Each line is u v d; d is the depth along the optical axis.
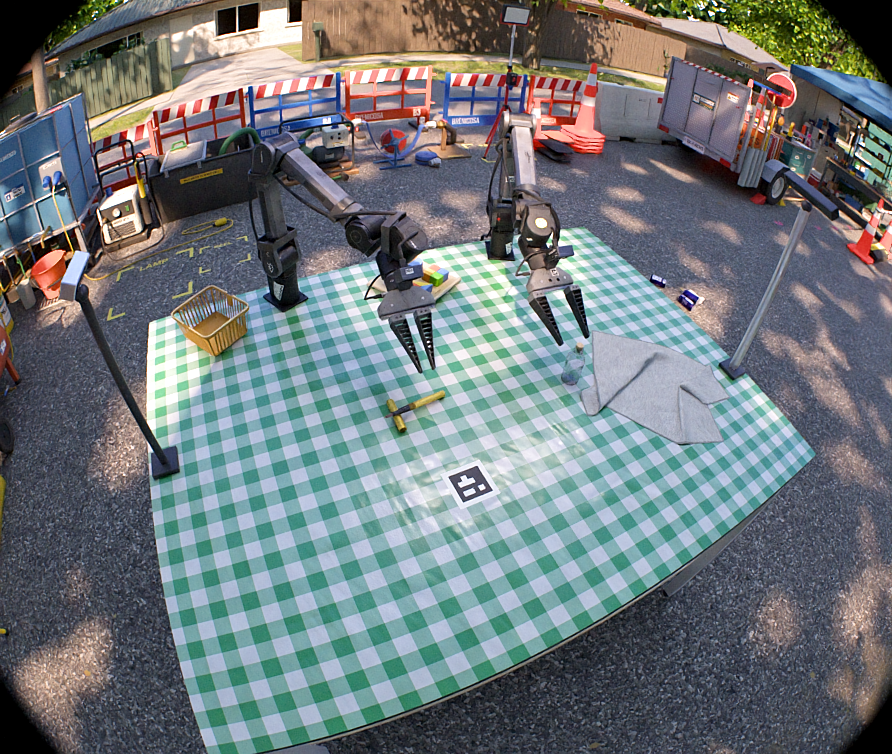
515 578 0.735
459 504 0.825
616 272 1.381
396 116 4.797
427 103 4.811
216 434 0.885
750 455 0.928
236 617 0.645
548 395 1.014
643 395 1.031
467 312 1.187
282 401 0.956
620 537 0.791
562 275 1.009
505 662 0.637
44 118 1.893
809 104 5.913
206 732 0.503
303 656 0.618
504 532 0.792
